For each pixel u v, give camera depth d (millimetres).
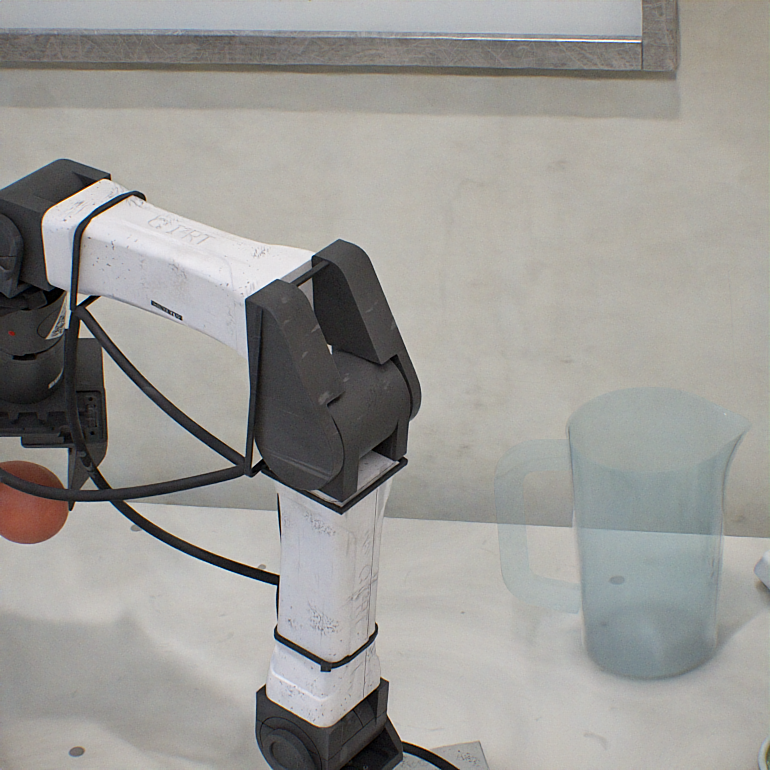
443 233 1915
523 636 1855
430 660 1835
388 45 1815
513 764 1717
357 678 1517
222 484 2089
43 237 1460
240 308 1376
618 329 1928
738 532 2006
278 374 1361
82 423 1606
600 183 1863
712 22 1775
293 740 1527
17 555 2002
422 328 1965
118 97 1910
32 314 1527
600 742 1732
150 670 1846
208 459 2078
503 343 1957
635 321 1921
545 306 1931
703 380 1937
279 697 1523
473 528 1994
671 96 1813
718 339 1914
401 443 1430
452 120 1861
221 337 1408
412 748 1645
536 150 1860
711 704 1763
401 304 1957
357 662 1507
